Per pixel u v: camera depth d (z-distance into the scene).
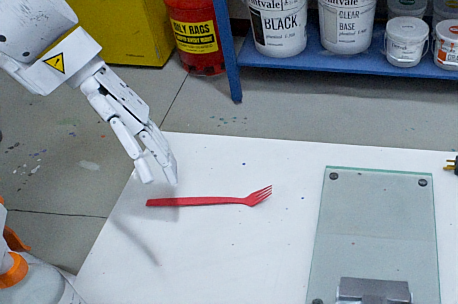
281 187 0.751
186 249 0.666
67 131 2.163
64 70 0.535
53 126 2.184
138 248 0.666
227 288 0.626
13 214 1.828
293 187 0.752
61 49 0.525
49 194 1.902
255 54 2.278
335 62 2.247
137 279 0.632
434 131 2.224
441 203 0.736
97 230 1.785
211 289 0.624
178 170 0.772
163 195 0.734
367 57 2.283
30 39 0.514
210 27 2.298
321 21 2.233
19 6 0.492
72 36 0.532
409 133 2.210
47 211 1.842
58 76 0.540
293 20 2.129
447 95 2.420
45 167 2.004
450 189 0.757
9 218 1.814
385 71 2.205
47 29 0.517
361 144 2.150
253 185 0.753
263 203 0.728
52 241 1.746
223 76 2.488
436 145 2.157
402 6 2.292
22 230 1.777
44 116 2.232
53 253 1.710
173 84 2.429
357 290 0.603
